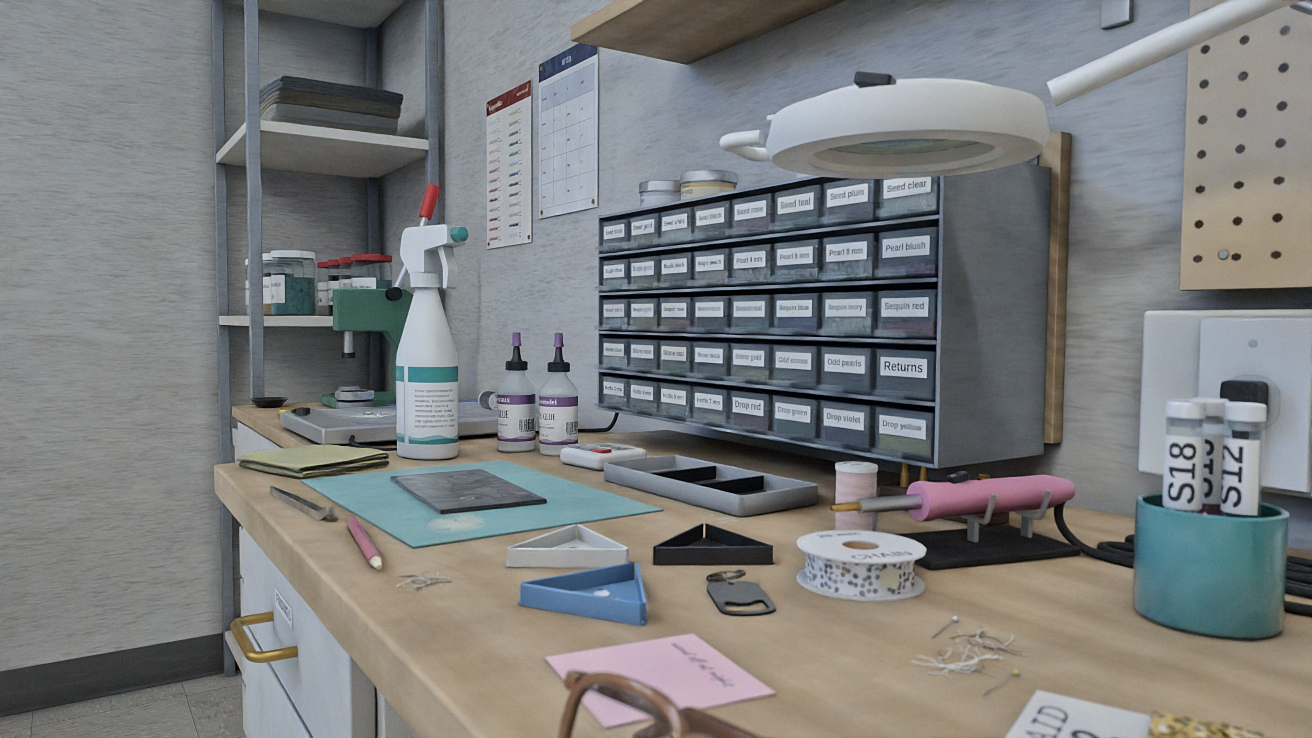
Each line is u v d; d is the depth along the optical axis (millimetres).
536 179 1628
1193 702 361
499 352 1786
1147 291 711
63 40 2032
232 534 2238
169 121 2158
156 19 2133
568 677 301
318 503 740
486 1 1800
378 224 2407
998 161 592
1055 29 771
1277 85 604
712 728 278
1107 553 572
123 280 2119
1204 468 467
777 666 397
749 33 1088
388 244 2387
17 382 2013
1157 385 662
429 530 639
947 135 510
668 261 999
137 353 2142
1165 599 448
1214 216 639
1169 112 693
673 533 643
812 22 1021
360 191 2418
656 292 1018
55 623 2074
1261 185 614
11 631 2027
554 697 363
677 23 1053
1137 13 712
